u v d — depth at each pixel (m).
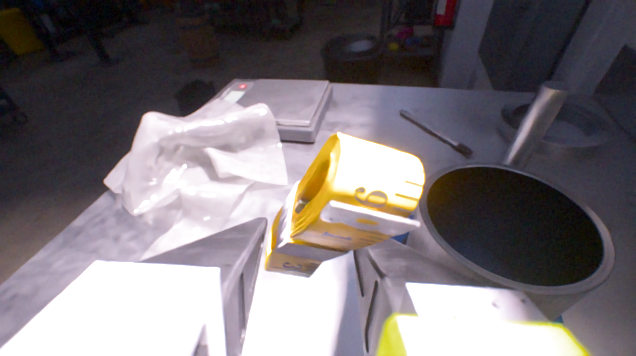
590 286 0.151
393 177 0.059
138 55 3.969
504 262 0.270
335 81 2.016
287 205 0.101
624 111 0.426
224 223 0.347
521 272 0.254
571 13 0.609
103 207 0.385
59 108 2.836
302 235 0.078
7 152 2.276
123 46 4.382
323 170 0.074
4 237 1.588
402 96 0.555
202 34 3.144
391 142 0.444
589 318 0.237
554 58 0.671
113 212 0.376
